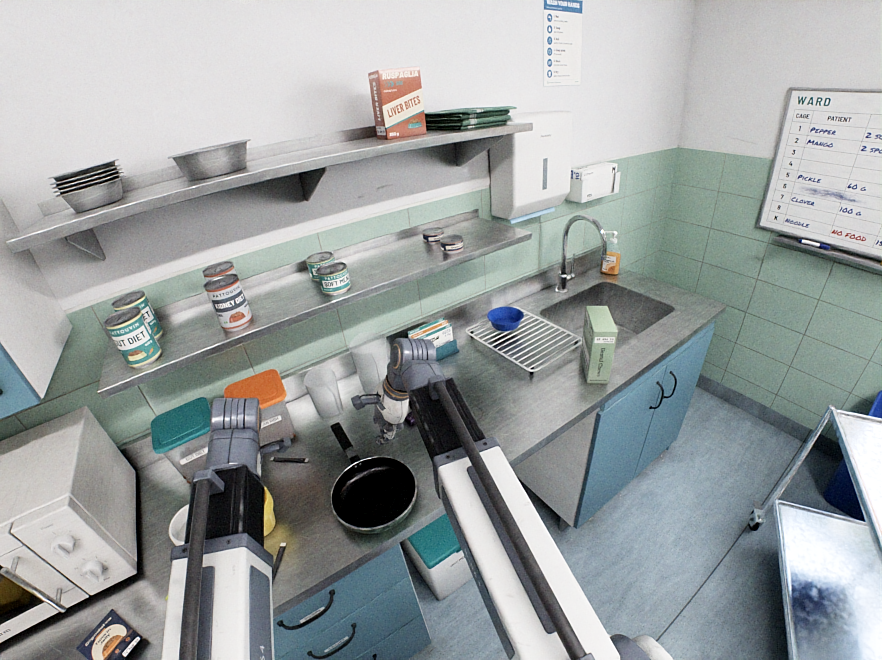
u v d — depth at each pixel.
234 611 0.340
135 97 0.731
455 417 0.496
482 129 0.957
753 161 1.674
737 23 1.480
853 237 1.438
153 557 0.807
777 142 1.545
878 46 1.163
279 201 1.005
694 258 2.115
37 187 0.690
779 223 1.672
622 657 0.314
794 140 1.489
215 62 0.788
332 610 0.856
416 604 1.075
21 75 0.605
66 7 0.601
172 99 0.773
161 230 0.872
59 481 0.670
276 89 0.885
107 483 0.816
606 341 1.100
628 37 1.441
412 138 0.900
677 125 1.872
